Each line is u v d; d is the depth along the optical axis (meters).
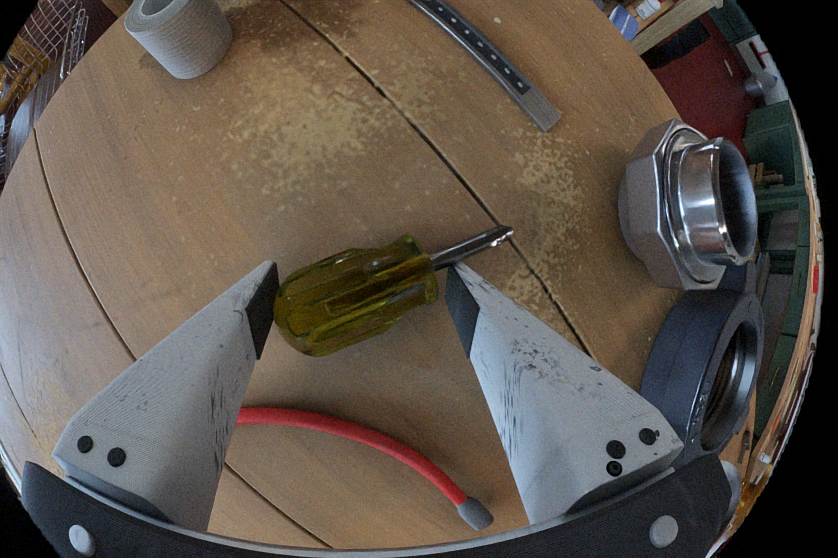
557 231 0.151
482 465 0.151
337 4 0.140
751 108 1.213
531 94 0.145
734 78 1.189
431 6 0.140
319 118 0.141
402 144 0.144
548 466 0.053
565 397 0.061
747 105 1.204
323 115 0.141
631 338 0.156
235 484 0.141
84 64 0.126
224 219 0.139
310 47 0.140
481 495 0.151
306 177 0.141
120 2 0.593
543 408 0.060
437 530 0.150
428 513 0.149
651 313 0.158
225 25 0.124
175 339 0.075
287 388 0.143
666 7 0.891
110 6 0.568
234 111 0.138
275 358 0.142
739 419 0.117
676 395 0.124
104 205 0.133
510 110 0.148
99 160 0.131
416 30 0.143
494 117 0.147
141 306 0.136
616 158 0.154
